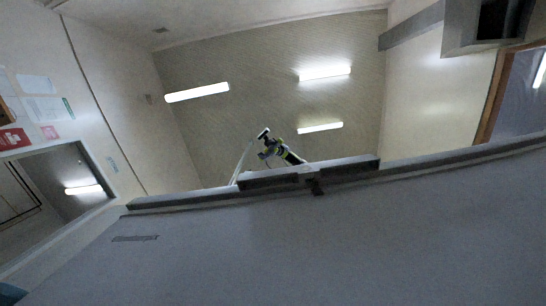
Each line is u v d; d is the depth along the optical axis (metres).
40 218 2.632
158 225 0.309
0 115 0.871
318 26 2.773
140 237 0.279
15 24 1.038
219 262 0.208
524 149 0.304
